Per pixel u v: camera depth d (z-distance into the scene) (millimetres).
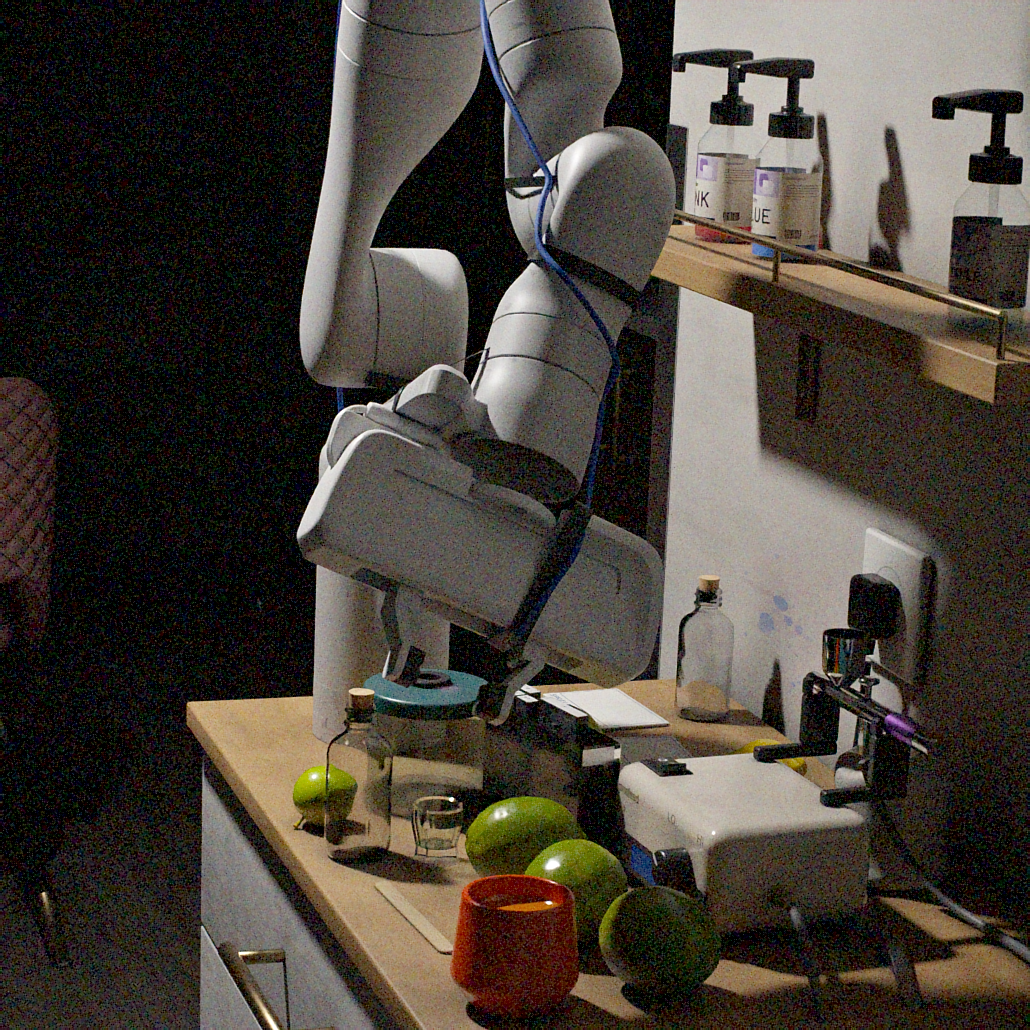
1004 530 1604
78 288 5331
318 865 1597
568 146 1519
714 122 1826
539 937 1364
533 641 1443
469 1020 1378
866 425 1781
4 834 4018
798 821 1495
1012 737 1600
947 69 1654
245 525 5103
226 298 5351
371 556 1409
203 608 5392
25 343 5515
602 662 1450
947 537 1675
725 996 1423
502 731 1664
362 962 1473
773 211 1733
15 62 5606
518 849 1534
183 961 3562
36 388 3379
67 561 5728
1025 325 1504
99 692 4779
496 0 1533
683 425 2090
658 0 4510
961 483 1655
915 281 1677
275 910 1724
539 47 1516
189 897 3799
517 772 1652
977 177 1474
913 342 1449
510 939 1362
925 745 1481
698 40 2037
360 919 1513
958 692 1666
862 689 1740
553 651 1471
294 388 5087
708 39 2018
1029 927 1539
